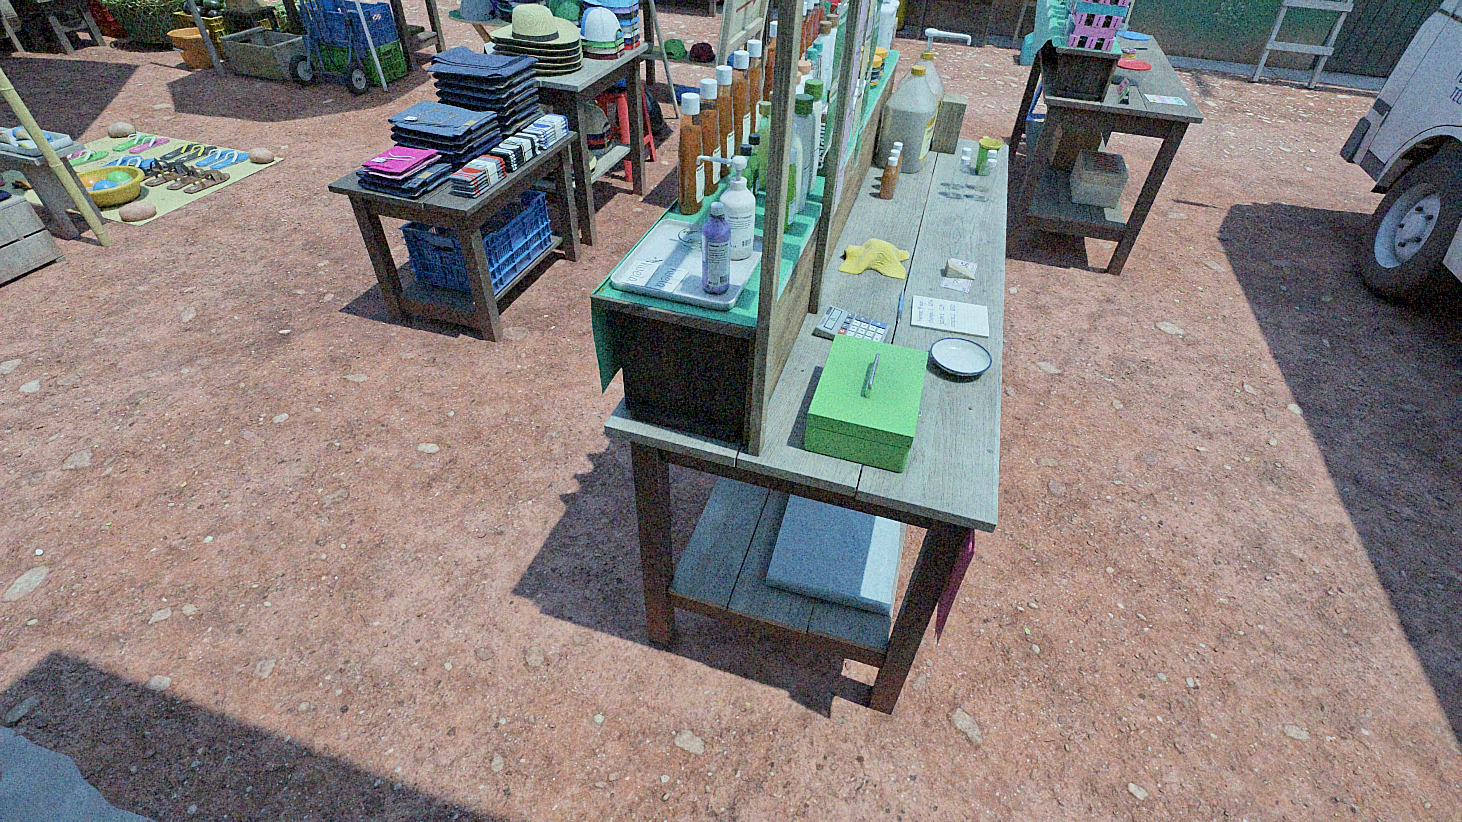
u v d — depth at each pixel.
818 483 1.187
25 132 3.014
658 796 1.512
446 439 2.310
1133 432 2.481
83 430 2.271
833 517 1.777
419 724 1.606
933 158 2.296
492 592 1.876
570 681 1.700
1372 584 2.021
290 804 1.468
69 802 1.451
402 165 2.340
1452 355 2.940
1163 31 6.501
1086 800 1.541
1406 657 1.845
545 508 2.105
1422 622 1.929
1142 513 2.190
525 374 2.587
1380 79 6.251
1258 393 2.685
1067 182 3.566
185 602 1.817
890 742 1.616
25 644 1.713
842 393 1.210
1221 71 6.248
